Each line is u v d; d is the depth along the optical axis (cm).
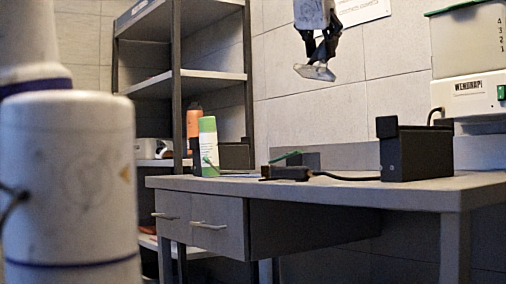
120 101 50.2
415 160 97.6
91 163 46.5
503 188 81.6
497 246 125.9
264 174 123.6
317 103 190.1
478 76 112.0
